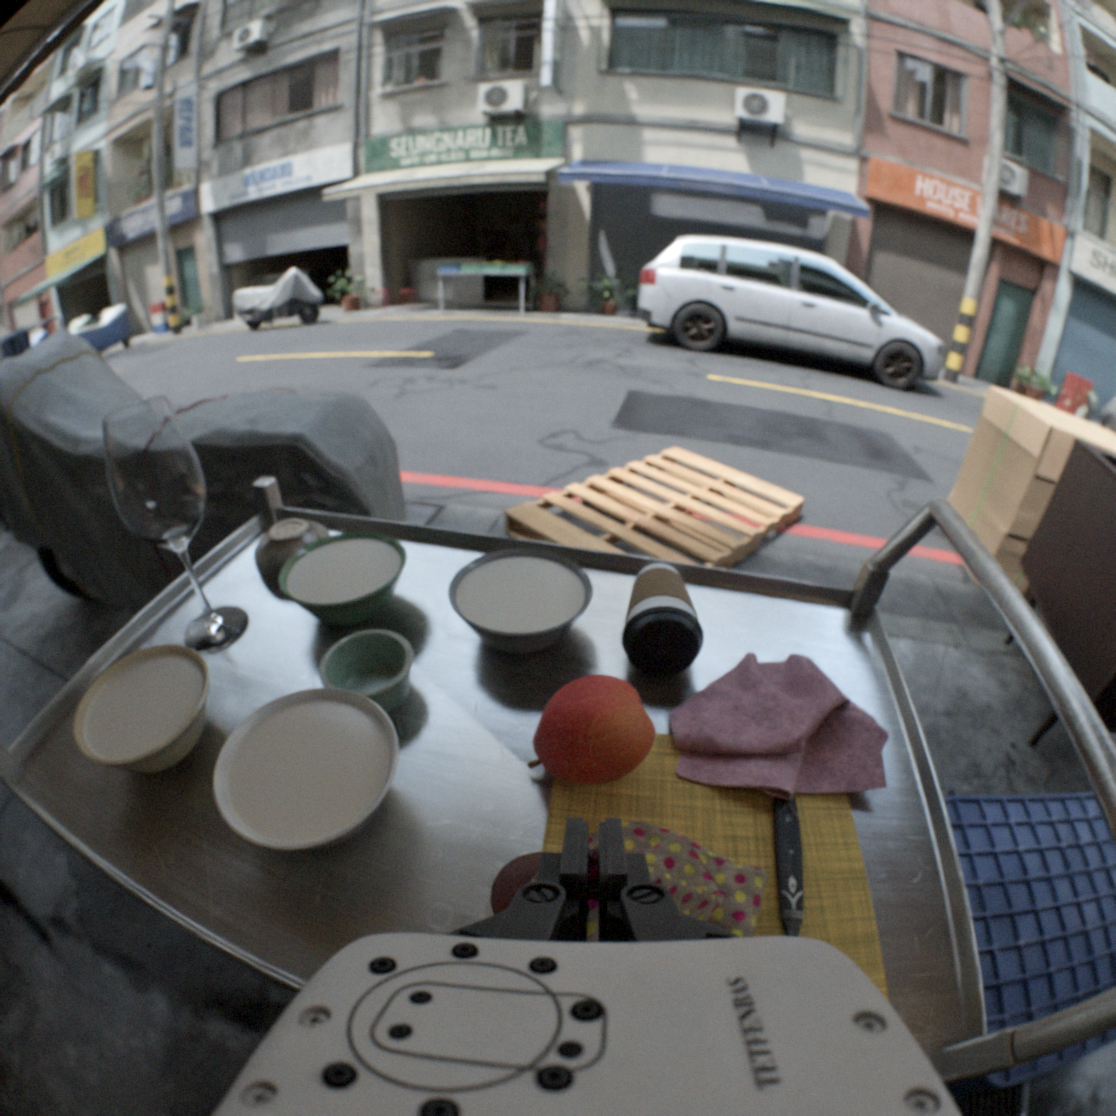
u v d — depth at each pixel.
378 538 0.489
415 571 0.527
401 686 0.367
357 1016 0.055
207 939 0.201
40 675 1.258
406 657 0.376
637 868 0.133
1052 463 1.584
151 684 0.314
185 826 0.271
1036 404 1.883
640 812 0.316
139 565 1.078
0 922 0.576
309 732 0.300
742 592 0.524
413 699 0.387
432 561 0.544
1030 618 0.270
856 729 0.345
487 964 0.073
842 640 0.466
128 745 0.267
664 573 0.450
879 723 0.381
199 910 0.227
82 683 0.346
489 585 0.439
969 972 0.200
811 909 0.258
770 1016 0.056
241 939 0.220
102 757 0.254
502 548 0.564
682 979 0.068
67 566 1.188
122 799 0.274
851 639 0.468
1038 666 0.247
